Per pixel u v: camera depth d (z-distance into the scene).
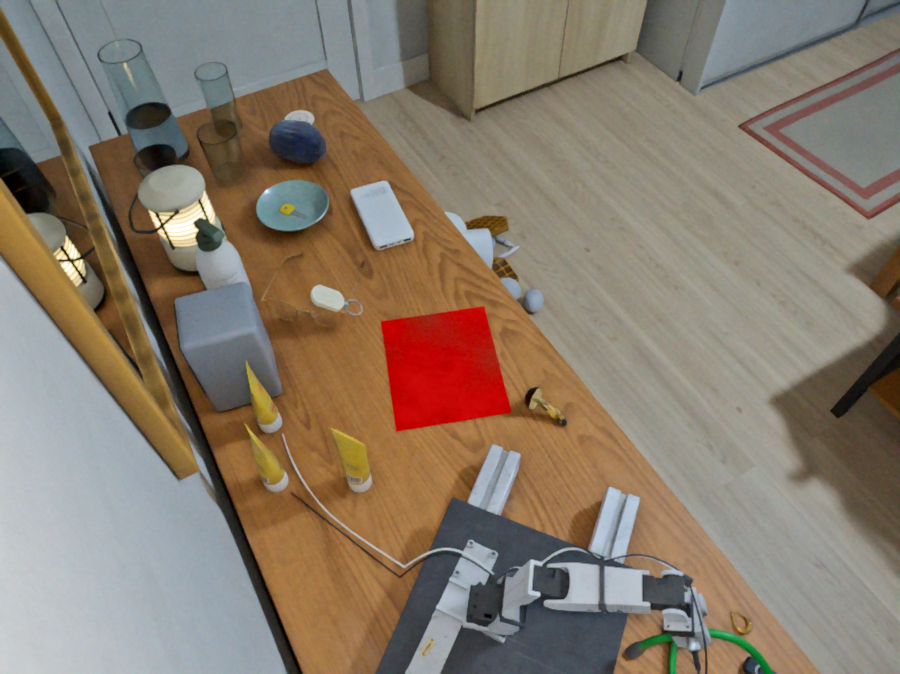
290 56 2.536
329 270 1.106
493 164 2.578
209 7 2.266
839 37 3.042
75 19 2.083
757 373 2.016
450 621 0.741
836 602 1.635
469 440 0.923
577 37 2.663
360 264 1.113
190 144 1.298
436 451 0.914
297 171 1.248
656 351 2.068
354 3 2.486
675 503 0.867
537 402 0.933
